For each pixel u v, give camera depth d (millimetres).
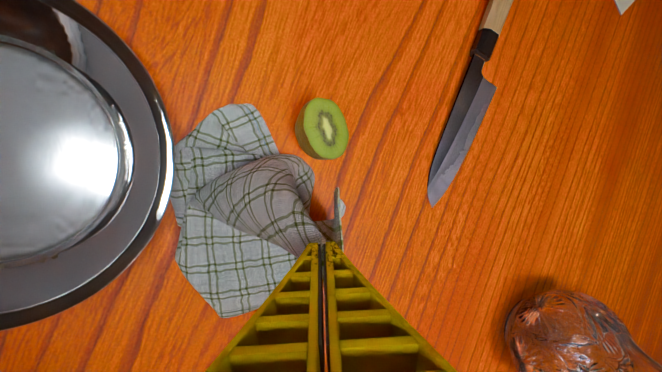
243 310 330
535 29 440
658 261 568
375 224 381
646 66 521
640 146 530
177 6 298
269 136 332
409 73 382
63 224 280
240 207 226
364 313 98
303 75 341
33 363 281
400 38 375
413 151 391
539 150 458
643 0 508
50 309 257
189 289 318
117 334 301
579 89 475
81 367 293
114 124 286
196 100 309
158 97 271
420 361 87
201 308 323
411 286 403
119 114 279
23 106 266
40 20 250
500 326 456
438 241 412
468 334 438
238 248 327
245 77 322
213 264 313
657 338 583
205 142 301
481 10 409
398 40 374
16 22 250
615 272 531
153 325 310
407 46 378
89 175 284
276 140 336
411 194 394
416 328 410
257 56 324
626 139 518
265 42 326
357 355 87
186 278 305
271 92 331
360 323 98
